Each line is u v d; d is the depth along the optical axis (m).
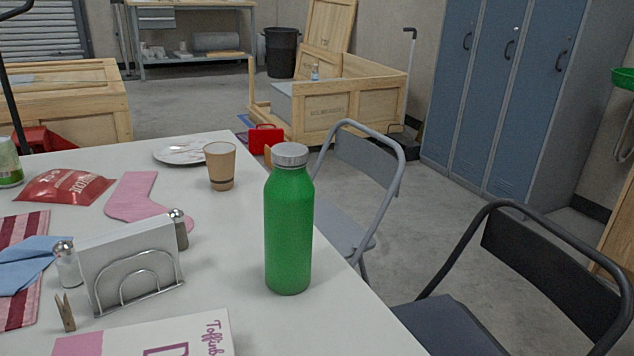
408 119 3.776
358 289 0.725
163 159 1.156
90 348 0.505
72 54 5.029
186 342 0.520
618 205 1.732
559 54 1.934
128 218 0.886
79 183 0.970
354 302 0.696
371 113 3.179
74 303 0.666
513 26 2.167
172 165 1.150
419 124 3.652
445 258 2.014
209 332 0.536
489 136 2.437
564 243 2.170
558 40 1.966
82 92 2.278
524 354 1.507
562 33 1.943
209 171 1.003
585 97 2.101
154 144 1.281
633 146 2.085
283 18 5.866
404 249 2.068
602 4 1.844
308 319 0.657
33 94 2.275
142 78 4.849
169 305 0.672
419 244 2.112
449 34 2.574
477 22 2.369
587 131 2.254
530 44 2.099
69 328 0.609
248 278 0.740
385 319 0.664
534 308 1.725
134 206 0.930
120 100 2.339
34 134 2.076
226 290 0.709
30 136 2.050
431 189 2.670
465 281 1.865
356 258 1.263
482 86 2.418
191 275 0.740
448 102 2.685
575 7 1.868
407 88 2.935
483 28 2.339
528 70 2.136
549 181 2.293
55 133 2.240
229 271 0.755
